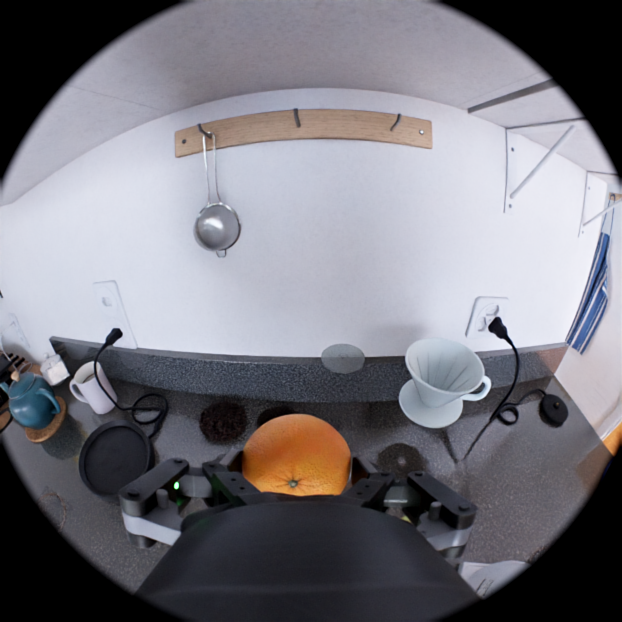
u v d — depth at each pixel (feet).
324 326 1.374
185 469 0.325
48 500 0.581
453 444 1.185
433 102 0.774
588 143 0.437
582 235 0.936
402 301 1.284
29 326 1.578
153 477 0.251
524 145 0.780
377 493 0.277
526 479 0.814
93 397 1.216
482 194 0.971
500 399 1.411
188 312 1.367
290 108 0.850
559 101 0.312
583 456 0.745
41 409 0.941
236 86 0.695
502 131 0.774
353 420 1.437
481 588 0.348
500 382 1.492
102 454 0.973
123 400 1.462
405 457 1.168
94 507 0.687
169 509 0.212
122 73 0.334
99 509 0.690
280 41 0.393
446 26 0.240
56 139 0.498
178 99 0.681
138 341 1.502
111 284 1.259
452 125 0.820
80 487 0.753
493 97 0.518
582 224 0.900
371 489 0.285
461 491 0.903
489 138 0.813
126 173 0.962
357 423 1.415
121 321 1.393
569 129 0.401
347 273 1.225
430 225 1.082
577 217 0.899
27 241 1.097
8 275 1.257
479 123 0.783
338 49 0.444
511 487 0.813
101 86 0.344
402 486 0.343
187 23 0.237
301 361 1.442
